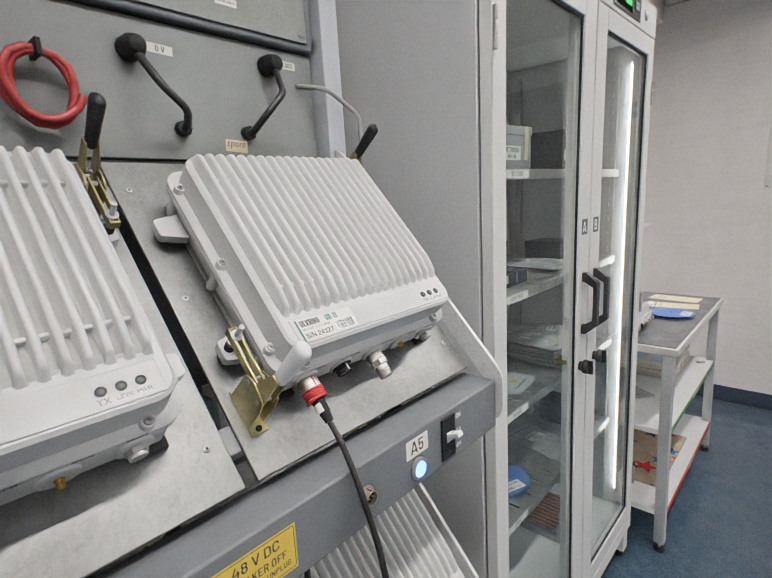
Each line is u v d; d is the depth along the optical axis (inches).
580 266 47.96
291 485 18.91
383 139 39.90
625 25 50.83
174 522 16.01
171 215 22.90
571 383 50.10
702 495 85.24
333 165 26.93
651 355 91.37
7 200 15.99
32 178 16.39
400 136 38.64
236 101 29.40
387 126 39.36
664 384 67.87
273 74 30.27
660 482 70.75
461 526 41.91
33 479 13.29
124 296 15.59
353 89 41.15
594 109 46.88
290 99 32.28
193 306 21.36
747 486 87.20
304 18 31.99
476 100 33.59
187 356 28.74
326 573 24.85
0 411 12.43
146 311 20.04
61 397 13.33
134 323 15.38
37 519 14.28
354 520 20.10
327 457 20.79
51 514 14.51
